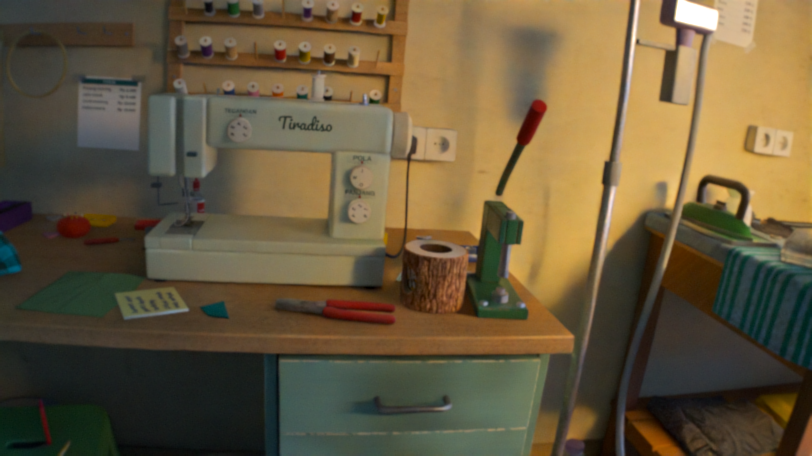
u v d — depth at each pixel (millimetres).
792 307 926
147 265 841
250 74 1202
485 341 776
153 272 845
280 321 764
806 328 892
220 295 830
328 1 1186
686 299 1308
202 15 1122
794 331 917
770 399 1586
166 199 1245
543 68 1307
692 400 1571
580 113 1354
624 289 1515
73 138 1168
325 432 791
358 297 877
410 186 1334
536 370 821
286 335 726
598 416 1627
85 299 757
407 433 814
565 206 1415
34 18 1078
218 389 1397
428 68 1264
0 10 1056
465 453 842
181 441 1421
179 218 949
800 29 1392
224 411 1417
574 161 1386
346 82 1242
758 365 1698
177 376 1368
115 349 1321
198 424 1415
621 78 1002
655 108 1383
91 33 1098
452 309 849
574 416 1610
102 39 1106
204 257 853
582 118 1358
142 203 1237
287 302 796
